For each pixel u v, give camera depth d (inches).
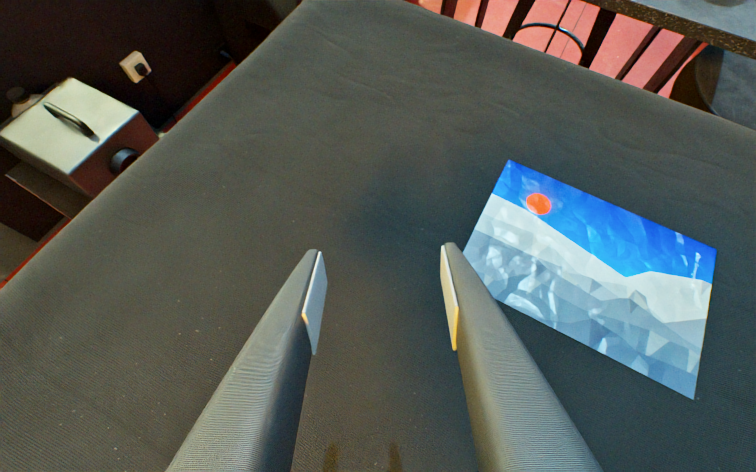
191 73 69.60
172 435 12.52
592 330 14.44
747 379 13.72
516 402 3.29
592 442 12.81
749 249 16.12
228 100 18.92
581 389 13.54
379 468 12.28
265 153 17.68
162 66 63.68
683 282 15.42
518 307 14.75
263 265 15.19
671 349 14.22
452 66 20.60
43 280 14.34
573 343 14.25
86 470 11.88
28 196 54.03
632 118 19.20
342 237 15.89
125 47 56.76
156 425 12.63
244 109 18.78
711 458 12.67
